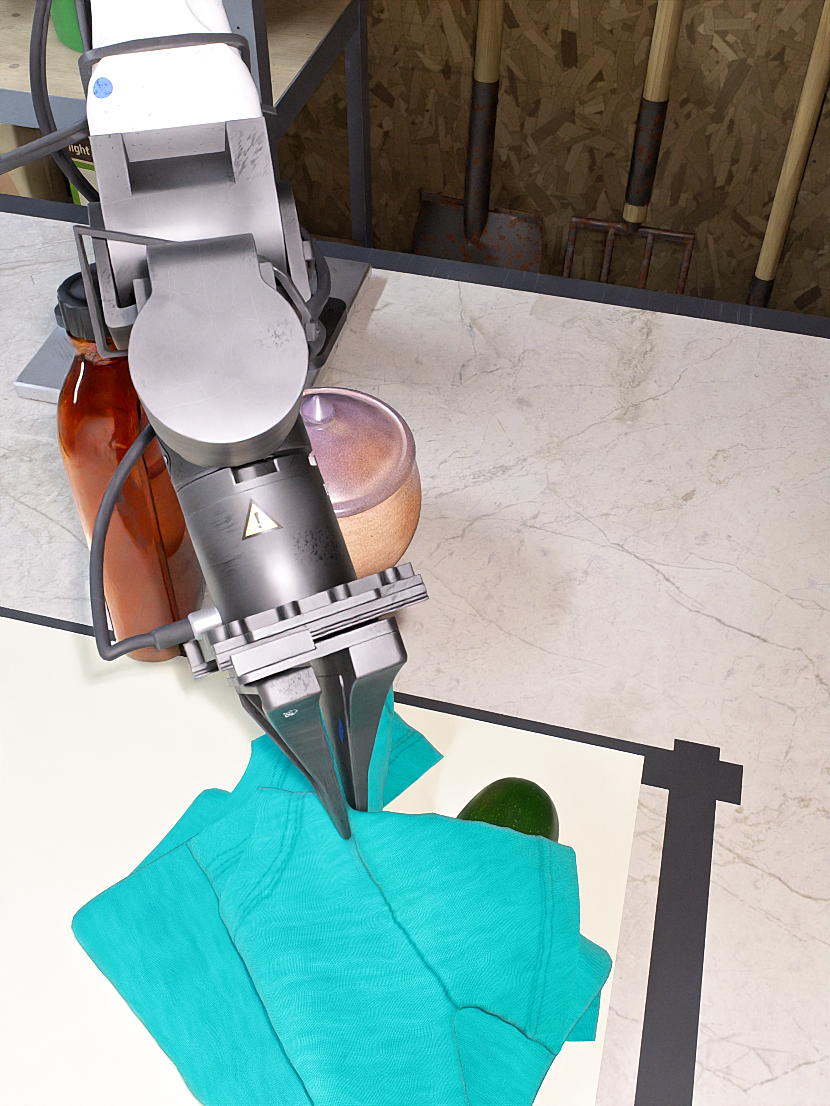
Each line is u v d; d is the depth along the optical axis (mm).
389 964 457
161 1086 476
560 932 482
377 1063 431
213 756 584
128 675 617
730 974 511
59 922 524
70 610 649
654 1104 474
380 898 476
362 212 1991
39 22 595
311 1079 418
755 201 1833
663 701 610
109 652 430
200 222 429
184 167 433
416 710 603
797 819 563
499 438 748
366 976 453
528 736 593
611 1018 498
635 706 608
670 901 534
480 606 653
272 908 482
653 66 1552
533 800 514
